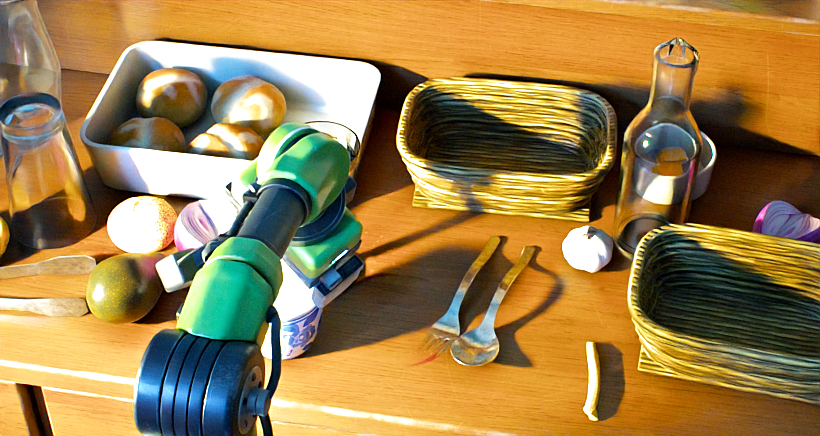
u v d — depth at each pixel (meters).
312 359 1.320
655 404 1.283
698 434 1.256
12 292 1.382
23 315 1.359
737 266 1.366
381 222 1.468
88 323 1.352
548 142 1.557
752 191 1.514
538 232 1.459
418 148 1.512
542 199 1.444
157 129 1.492
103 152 1.452
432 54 1.560
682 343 1.246
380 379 1.302
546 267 1.419
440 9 1.519
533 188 1.429
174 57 1.598
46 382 1.319
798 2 1.342
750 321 1.356
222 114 1.539
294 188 0.907
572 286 1.399
